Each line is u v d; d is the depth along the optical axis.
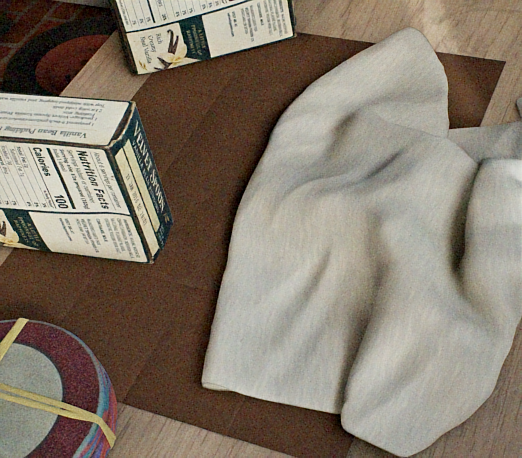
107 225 0.455
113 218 0.451
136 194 0.439
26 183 0.442
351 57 0.552
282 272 0.454
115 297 0.462
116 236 0.460
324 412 0.402
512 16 0.586
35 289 0.472
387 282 0.406
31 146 0.421
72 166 0.425
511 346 0.415
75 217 0.454
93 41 2.056
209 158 0.526
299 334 0.428
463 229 0.439
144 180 0.443
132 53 0.571
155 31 0.560
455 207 0.443
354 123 0.496
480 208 0.419
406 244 0.411
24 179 0.440
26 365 0.412
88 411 0.390
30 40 2.051
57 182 0.437
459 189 0.445
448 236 0.436
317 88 0.533
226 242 0.479
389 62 0.546
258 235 0.467
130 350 0.438
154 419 0.411
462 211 0.442
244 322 0.432
